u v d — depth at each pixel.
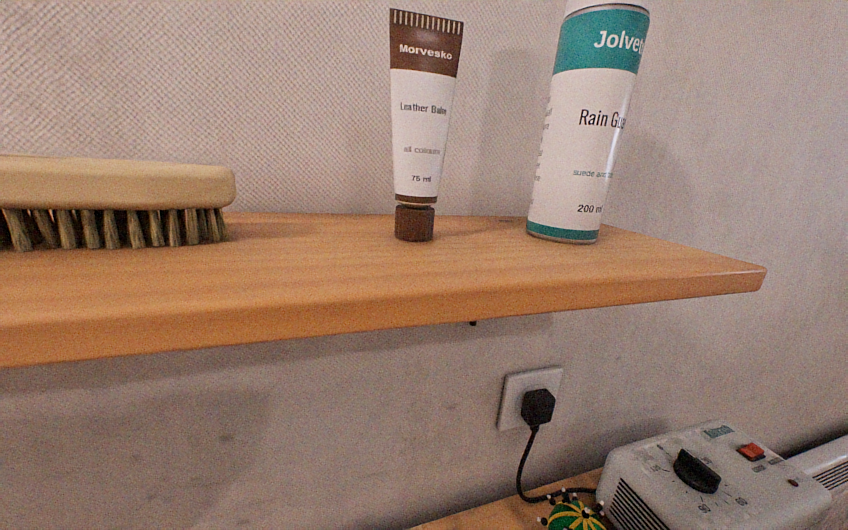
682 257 0.221
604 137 0.210
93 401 0.262
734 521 0.340
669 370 0.526
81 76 0.202
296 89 0.240
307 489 0.362
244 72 0.227
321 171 0.264
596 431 0.513
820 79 0.424
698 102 0.369
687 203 0.416
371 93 0.257
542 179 0.234
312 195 0.267
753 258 0.503
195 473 0.311
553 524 0.367
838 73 0.432
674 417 0.580
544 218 0.235
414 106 0.183
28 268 0.124
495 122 0.298
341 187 0.272
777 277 0.544
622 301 0.176
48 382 0.248
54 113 0.203
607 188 0.226
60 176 0.134
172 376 0.276
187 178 0.154
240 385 0.298
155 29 0.206
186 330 0.109
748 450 0.425
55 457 0.266
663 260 0.210
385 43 0.250
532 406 0.396
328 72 0.244
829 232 0.553
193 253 0.154
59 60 0.197
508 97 0.295
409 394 0.366
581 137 0.211
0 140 0.199
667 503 0.355
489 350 0.385
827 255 0.575
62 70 0.198
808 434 0.835
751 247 0.492
